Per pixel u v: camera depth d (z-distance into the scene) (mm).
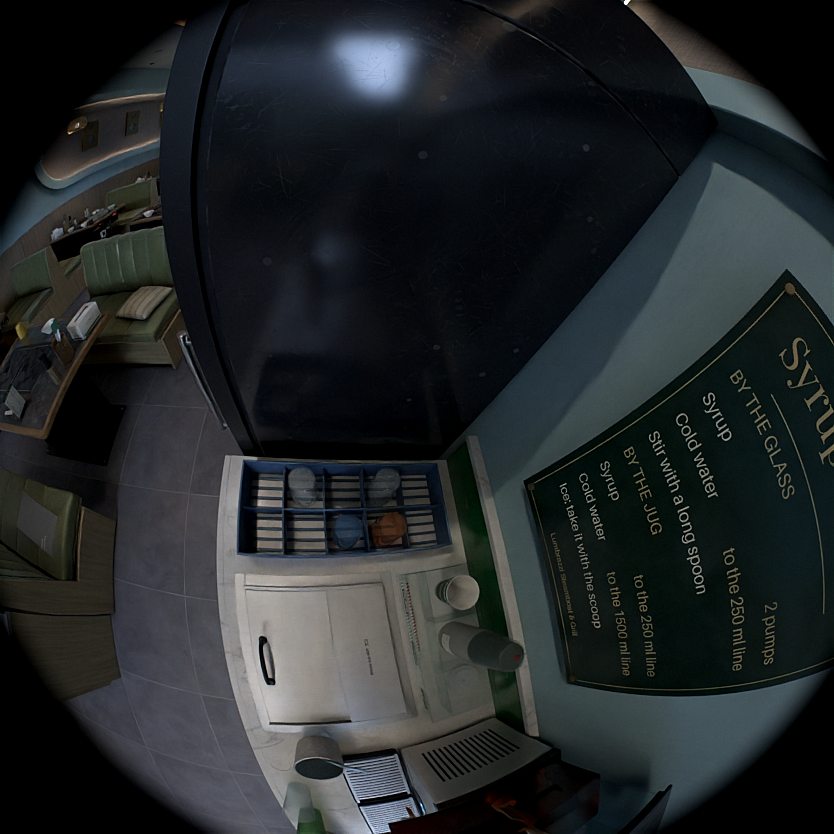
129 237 748
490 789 138
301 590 475
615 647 240
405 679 442
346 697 360
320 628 448
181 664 553
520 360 499
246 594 422
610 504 319
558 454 452
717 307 183
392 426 644
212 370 364
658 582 220
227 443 1343
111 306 905
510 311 387
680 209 188
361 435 658
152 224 1190
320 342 379
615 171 179
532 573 472
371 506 672
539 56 67
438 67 91
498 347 458
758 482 128
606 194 210
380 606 520
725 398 175
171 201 127
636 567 257
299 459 662
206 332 298
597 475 347
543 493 448
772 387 117
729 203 112
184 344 332
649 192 192
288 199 189
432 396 561
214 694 544
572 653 306
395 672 434
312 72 74
